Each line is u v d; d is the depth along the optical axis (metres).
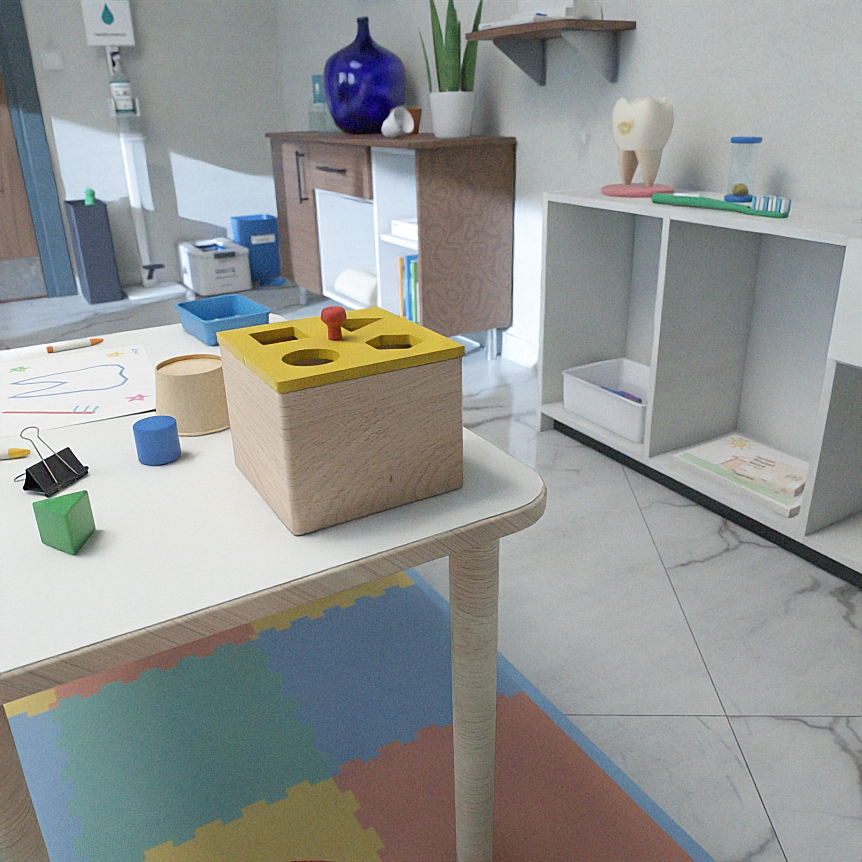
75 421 0.877
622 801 0.986
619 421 1.855
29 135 3.447
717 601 1.381
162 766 1.055
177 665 1.247
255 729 1.115
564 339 2.029
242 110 3.885
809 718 1.116
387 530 0.641
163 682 1.210
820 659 1.232
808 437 1.712
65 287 3.725
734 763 1.045
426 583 1.452
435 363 0.646
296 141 2.972
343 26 3.239
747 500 1.558
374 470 0.650
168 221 3.881
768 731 1.096
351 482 0.642
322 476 0.626
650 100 1.664
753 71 1.660
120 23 3.416
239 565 0.597
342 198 3.013
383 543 0.622
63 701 1.175
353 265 3.128
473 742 0.812
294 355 0.652
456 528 0.643
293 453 0.606
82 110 3.534
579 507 1.709
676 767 1.042
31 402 0.938
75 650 0.509
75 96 3.502
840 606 1.358
